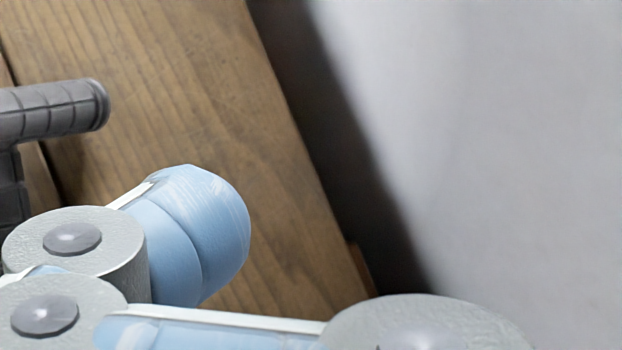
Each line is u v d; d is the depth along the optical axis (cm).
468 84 58.1
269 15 76.2
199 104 63.5
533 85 53.3
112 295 10.3
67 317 10.0
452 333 8.8
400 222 69.7
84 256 13.0
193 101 63.5
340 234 64.3
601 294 54.2
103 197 61.3
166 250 13.5
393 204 69.7
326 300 63.4
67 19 62.5
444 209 64.5
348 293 63.8
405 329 9.0
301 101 76.4
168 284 13.4
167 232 13.7
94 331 9.7
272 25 76.3
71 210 14.1
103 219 13.8
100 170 61.5
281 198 63.8
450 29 57.8
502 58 54.7
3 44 61.5
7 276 13.0
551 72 51.8
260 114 64.3
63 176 60.9
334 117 72.8
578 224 53.9
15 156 57.7
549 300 58.3
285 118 64.7
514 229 58.9
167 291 13.4
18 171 57.6
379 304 9.4
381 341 8.9
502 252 60.7
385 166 69.0
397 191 68.7
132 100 62.6
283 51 76.2
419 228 67.9
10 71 62.0
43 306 10.2
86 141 61.6
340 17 67.6
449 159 62.2
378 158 69.4
